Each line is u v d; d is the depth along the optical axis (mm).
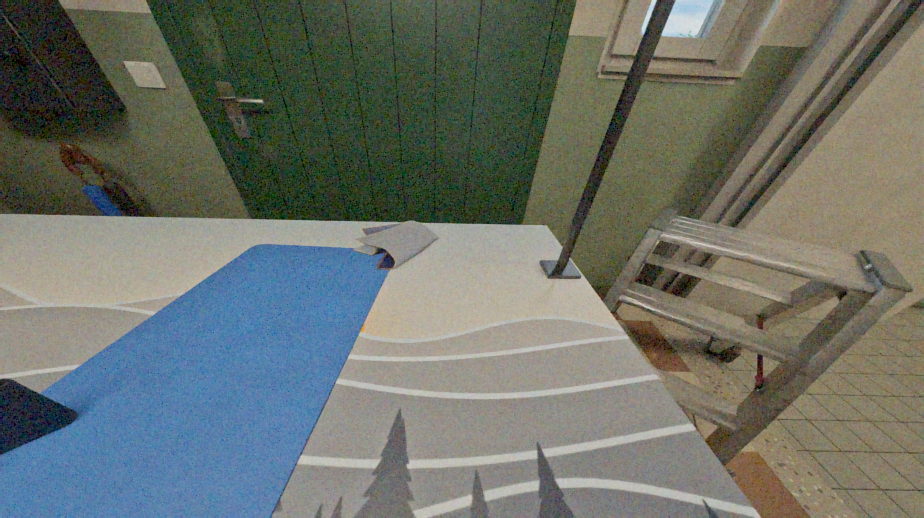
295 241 623
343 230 681
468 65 865
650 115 957
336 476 252
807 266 622
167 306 426
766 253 669
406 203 1173
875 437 938
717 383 1094
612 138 390
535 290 503
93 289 456
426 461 265
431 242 633
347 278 507
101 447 261
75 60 819
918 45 740
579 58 856
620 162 1062
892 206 1032
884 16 729
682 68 853
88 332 380
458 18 794
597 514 236
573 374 354
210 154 1052
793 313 825
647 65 337
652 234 750
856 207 1040
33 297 435
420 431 288
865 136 885
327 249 594
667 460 274
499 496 244
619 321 1377
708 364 1172
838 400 1052
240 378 328
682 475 263
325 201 1170
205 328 391
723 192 1064
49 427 266
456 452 272
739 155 995
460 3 774
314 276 508
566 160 1058
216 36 823
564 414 309
